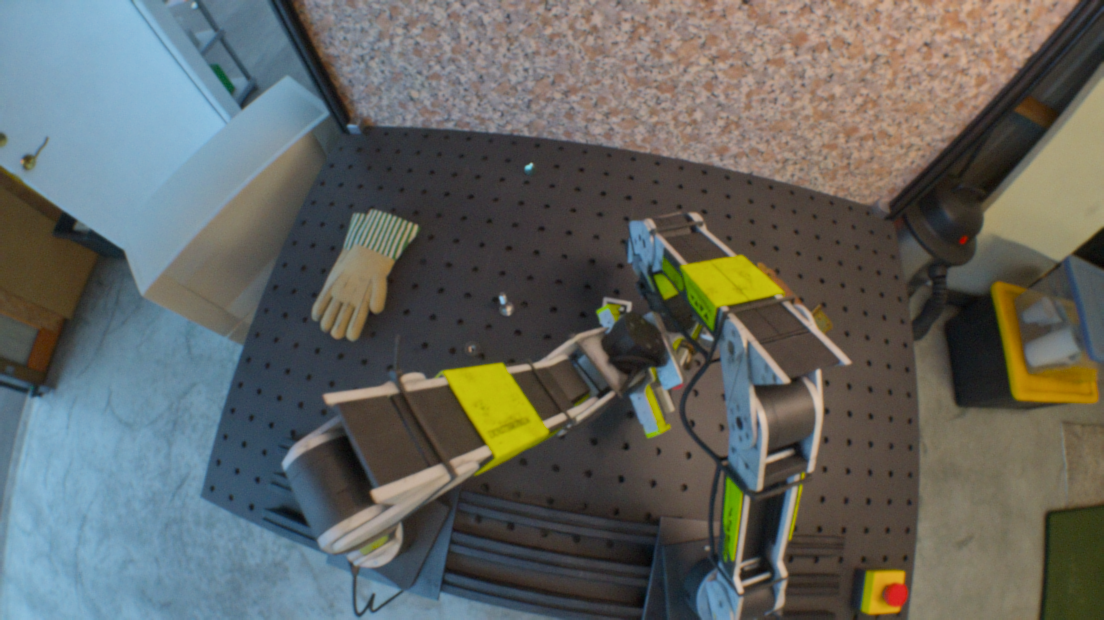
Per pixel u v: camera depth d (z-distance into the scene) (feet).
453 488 1.883
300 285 2.412
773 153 2.444
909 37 1.422
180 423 4.771
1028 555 3.737
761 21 1.648
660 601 1.674
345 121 2.760
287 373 2.236
